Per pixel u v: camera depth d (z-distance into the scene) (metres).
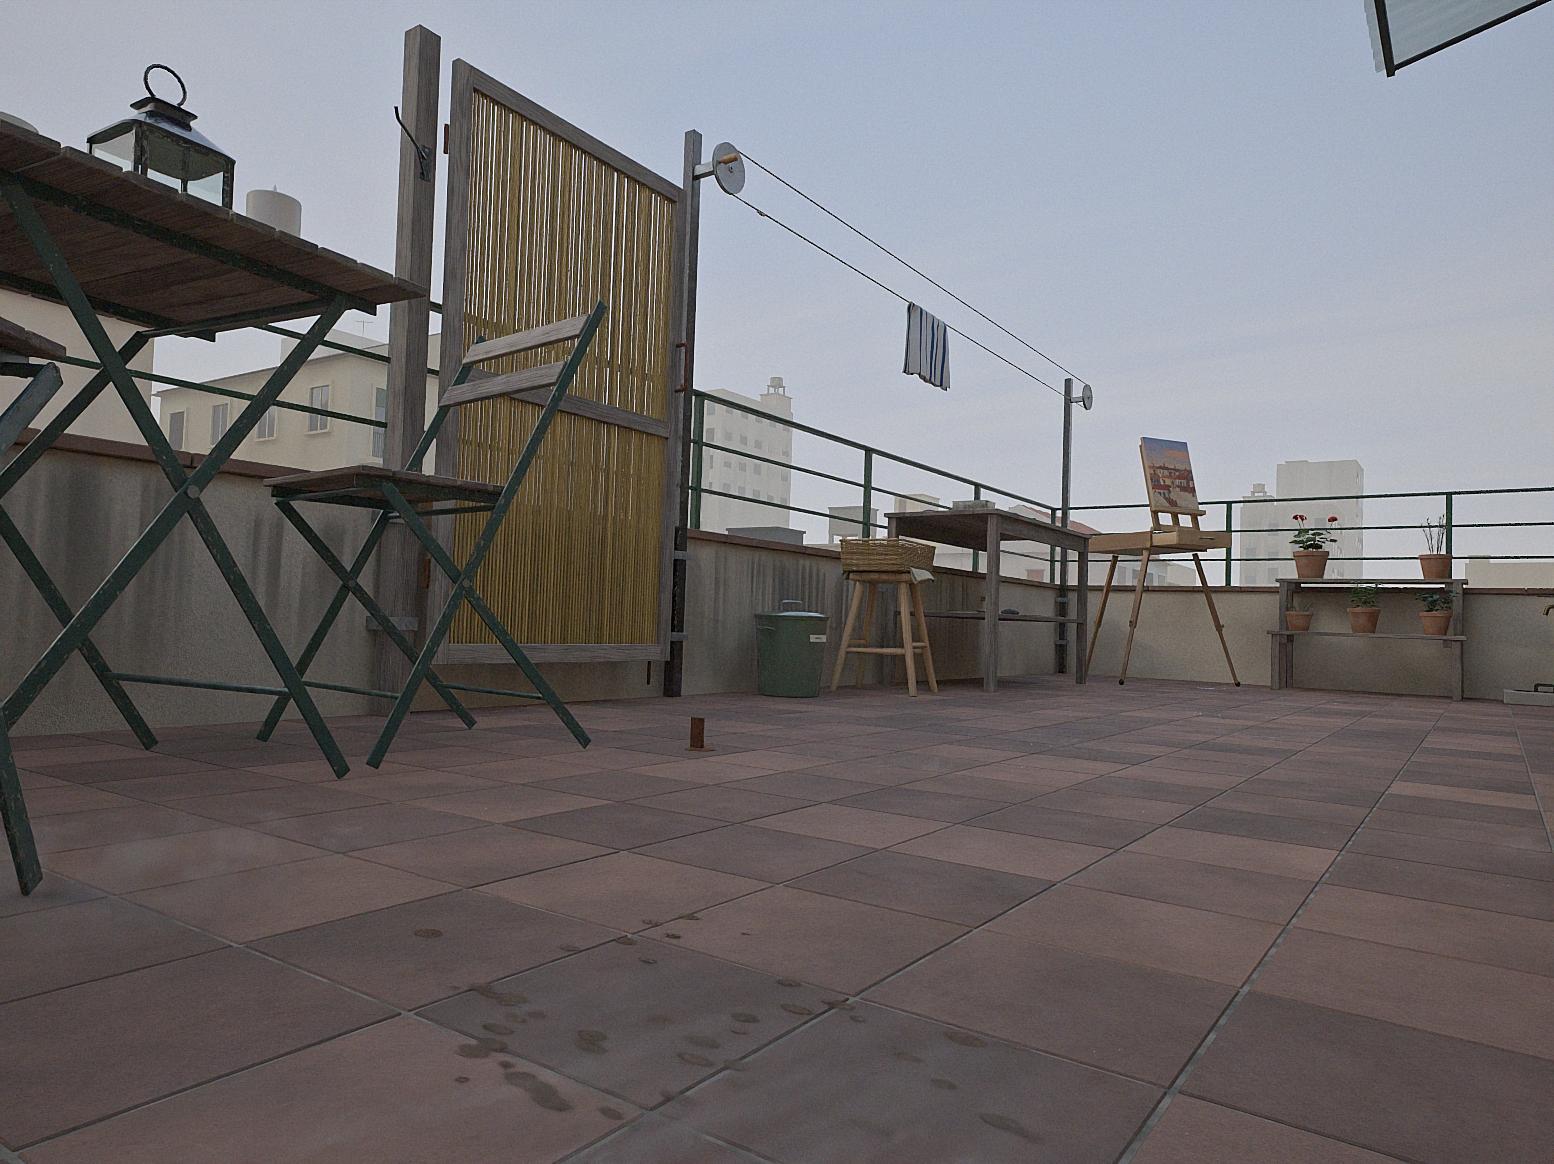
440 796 1.343
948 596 4.953
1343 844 1.245
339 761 1.445
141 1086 0.521
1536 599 4.958
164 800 1.264
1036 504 6.190
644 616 2.993
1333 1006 0.692
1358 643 5.367
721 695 3.332
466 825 1.165
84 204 1.188
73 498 1.884
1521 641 4.981
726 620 3.491
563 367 1.825
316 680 2.266
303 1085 0.525
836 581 4.089
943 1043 0.601
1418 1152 0.500
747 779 1.571
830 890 0.933
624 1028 0.605
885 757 1.894
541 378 1.847
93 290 1.539
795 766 1.732
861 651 3.704
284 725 2.095
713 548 3.431
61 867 0.939
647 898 0.886
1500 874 1.123
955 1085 0.547
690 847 1.088
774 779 1.580
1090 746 2.210
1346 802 1.574
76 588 1.888
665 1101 0.518
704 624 3.392
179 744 1.768
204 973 0.679
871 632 4.325
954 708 3.129
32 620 1.833
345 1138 0.474
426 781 1.458
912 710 2.994
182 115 1.548
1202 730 2.701
